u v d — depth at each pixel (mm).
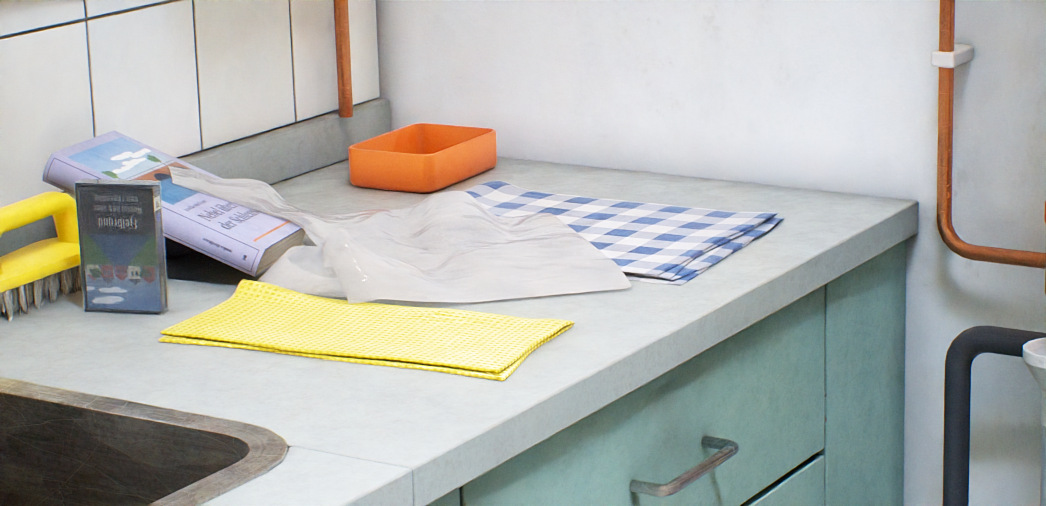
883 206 2287
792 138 2368
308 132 2485
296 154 2472
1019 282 2276
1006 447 2321
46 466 1772
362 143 2439
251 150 2408
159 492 1718
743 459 2064
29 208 2011
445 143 2520
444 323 1923
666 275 2044
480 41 2533
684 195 2352
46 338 1926
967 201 2286
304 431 1684
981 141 2265
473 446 1667
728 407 2029
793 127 2364
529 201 2320
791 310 2115
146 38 2274
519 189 2359
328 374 1813
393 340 1881
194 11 2331
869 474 2305
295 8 2465
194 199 2100
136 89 2269
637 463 1901
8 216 1987
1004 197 2265
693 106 2417
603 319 1938
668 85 2427
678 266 2069
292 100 2477
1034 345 2161
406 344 1869
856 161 2337
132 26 2255
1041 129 2231
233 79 2391
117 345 1902
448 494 1669
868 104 2317
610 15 2444
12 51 2124
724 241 2148
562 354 1847
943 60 2211
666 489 1881
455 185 2420
